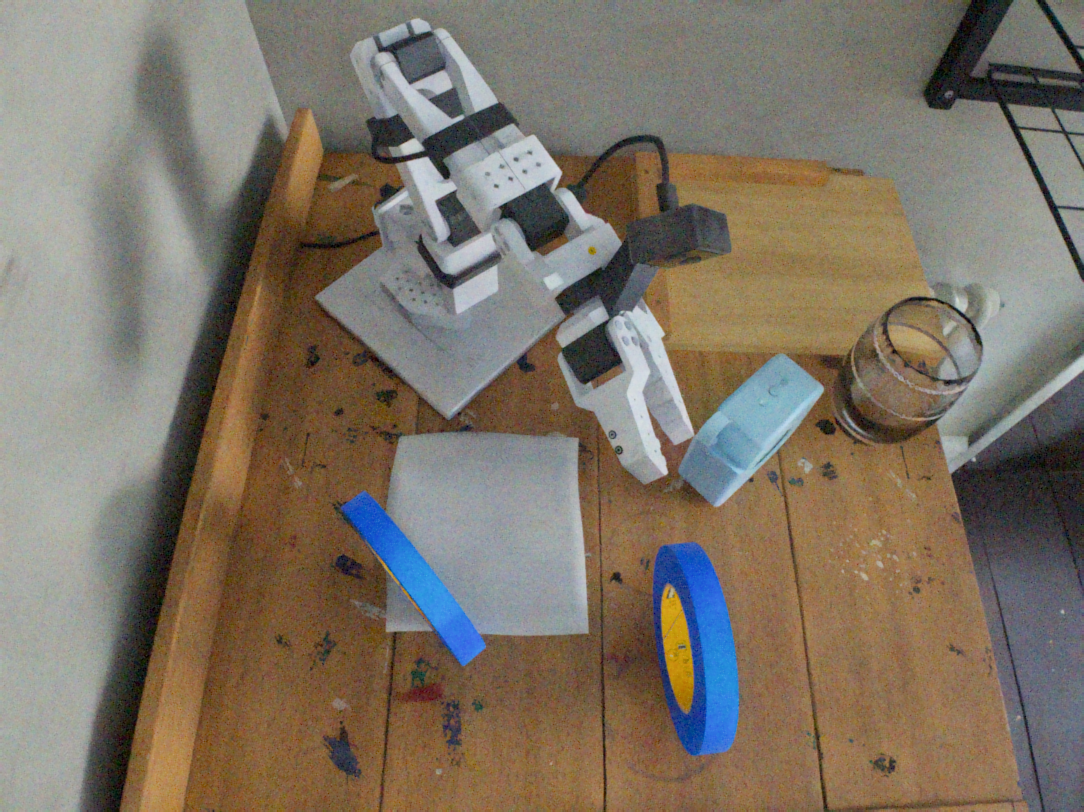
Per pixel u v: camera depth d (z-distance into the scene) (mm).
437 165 406
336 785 455
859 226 683
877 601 520
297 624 505
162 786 417
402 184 713
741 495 559
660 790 458
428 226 502
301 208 670
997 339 1073
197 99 537
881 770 464
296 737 469
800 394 487
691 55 659
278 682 486
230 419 525
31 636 362
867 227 682
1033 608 1388
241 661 492
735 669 377
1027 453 1558
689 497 558
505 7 619
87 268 410
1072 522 1479
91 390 419
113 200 433
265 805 448
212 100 563
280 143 725
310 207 697
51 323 378
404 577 395
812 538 543
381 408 590
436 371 596
